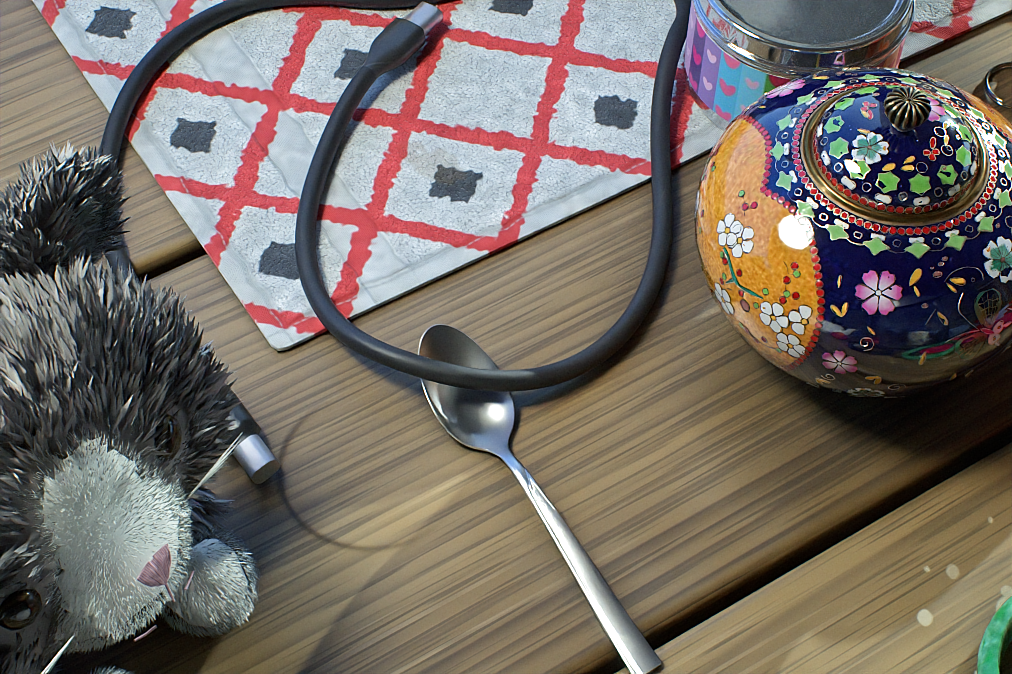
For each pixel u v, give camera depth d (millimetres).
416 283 686
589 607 613
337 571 619
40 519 489
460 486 639
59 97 740
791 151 618
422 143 726
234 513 631
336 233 699
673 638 624
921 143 602
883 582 621
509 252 699
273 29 760
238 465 642
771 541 629
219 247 694
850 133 606
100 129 730
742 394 664
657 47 760
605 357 665
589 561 617
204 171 716
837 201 603
